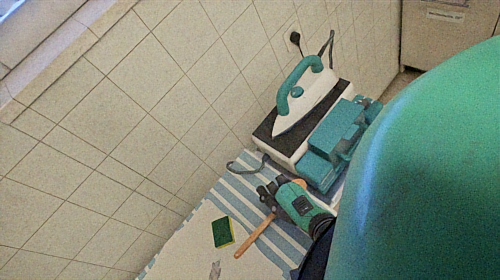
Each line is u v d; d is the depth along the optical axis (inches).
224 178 38.46
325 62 50.50
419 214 2.70
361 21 52.78
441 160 2.86
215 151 40.99
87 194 30.28
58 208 28.77
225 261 32.62
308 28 43.27
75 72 24.58
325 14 44.62
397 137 3.17
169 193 38.38
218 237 33.38
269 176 36.02
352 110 31.52
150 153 33.49
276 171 36.08
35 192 26.60
